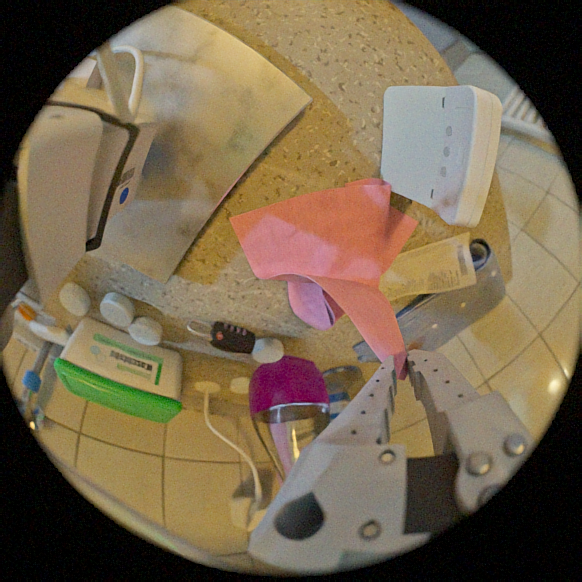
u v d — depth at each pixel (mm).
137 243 143
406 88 93
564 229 204
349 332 293
